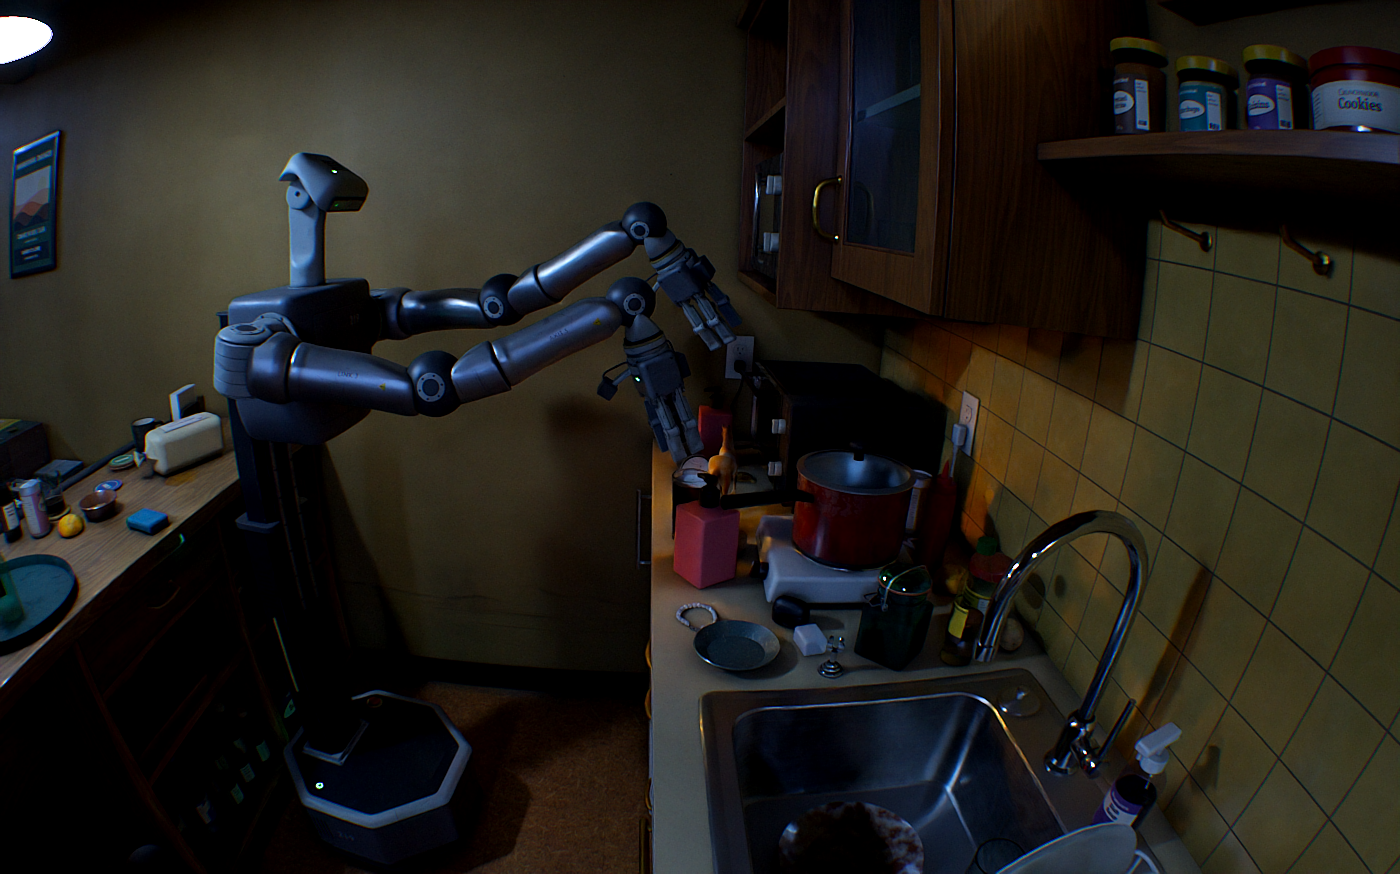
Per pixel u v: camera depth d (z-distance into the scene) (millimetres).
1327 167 254
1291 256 426
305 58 1453
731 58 1542
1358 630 314
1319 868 255
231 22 1377
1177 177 504
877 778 852
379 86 1506
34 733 751
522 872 1346
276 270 1639
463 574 1944
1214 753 478
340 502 1860
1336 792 278
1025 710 760
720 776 686
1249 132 313
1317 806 296
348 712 1393
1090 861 380
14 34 531
